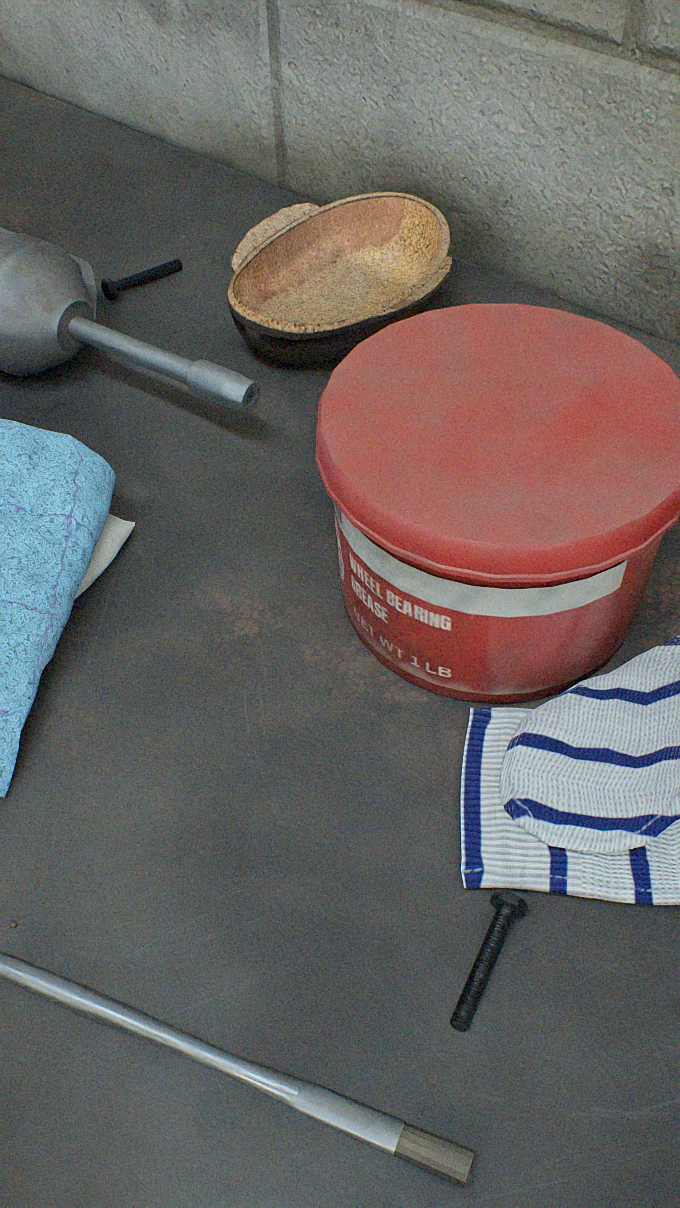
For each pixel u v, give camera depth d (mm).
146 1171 315
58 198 655
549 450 373
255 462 505
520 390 394
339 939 358
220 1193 311
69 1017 343
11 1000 347
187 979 351
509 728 401
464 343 412
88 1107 326
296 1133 321
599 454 372
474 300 582
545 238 583
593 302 588
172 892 370
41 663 413
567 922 361
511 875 365
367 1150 318
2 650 404
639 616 443
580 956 353
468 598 371
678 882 358
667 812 360
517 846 370
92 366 552
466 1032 339
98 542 461
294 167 661
